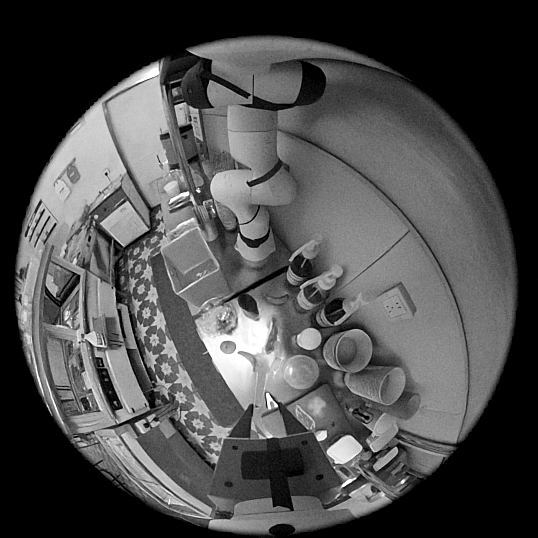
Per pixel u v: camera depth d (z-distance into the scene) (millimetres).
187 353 1192
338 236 411
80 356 479
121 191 918
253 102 117
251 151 250
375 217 269
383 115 94
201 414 993
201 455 788
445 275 160
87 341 494
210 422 970
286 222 631
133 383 734
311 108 196
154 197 1702
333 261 489
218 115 514
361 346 462
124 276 1416
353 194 287
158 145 1066
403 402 253
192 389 1078
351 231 357
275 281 661
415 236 196
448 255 143
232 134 216
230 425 976
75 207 712
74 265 551
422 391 244
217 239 728
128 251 1544
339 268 350
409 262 236
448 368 156
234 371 525
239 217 472
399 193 189
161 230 1664
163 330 1247
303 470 53
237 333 578
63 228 682
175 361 1156
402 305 266
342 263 453
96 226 949
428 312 219
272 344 560
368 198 258
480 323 76
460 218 89
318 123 222
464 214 77
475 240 71
